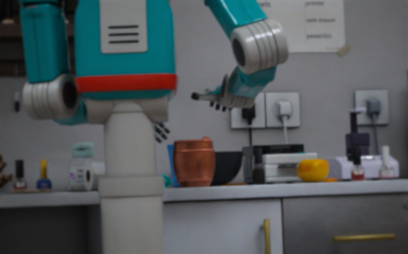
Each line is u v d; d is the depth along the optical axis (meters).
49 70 2.137
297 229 2.433
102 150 2.827
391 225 2.471
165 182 2.654
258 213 2.420
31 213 2.774
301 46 2.932
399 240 2.473
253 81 2.070
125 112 2.092
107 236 2.091
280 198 2.447
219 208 2.406
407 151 2.969
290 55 2.927
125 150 2.089
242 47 2.006
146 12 2.084
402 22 2.986
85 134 2.822
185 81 2.874
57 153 2.807
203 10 2.892
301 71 2.929
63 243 2.784
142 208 2.078
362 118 2.943
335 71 2.946
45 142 2.803
